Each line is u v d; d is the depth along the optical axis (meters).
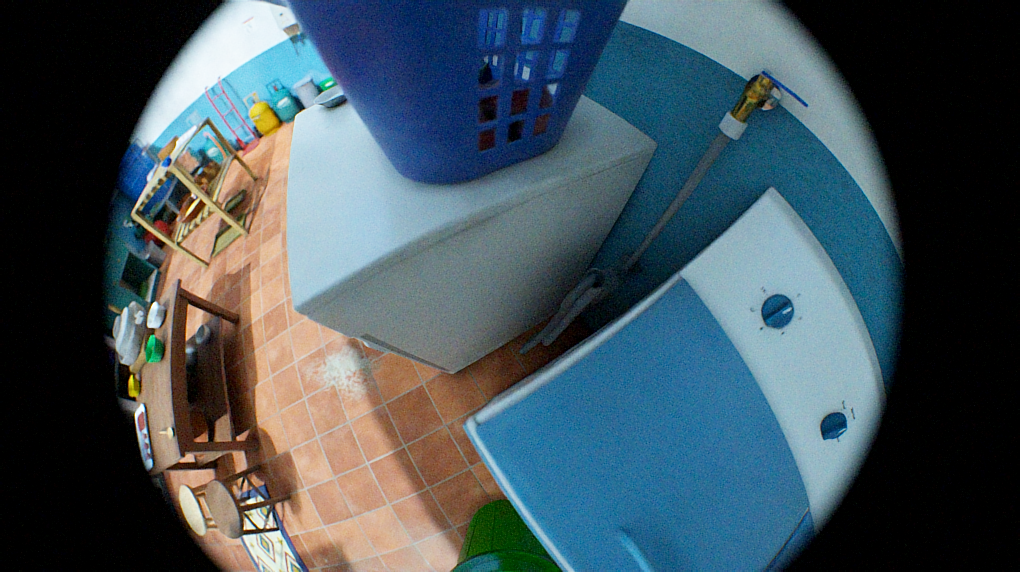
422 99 0.149
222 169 1.197
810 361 0.162
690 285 0.285
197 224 0.984
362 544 0.631
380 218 0.244
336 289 0.216
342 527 0.656
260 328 1.033
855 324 0.113
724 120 0.206
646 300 0.280
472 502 0.752
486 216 0.260
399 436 0.858
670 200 0.420
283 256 1.235
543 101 0.214
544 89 0.209
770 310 0.197
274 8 0.952
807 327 0.165
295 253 0.228
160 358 0.452
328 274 0.216
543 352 1.013
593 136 0.312
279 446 0.783
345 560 0.579
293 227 0.245
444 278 0.319
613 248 0.663
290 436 0.813
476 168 0.249
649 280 0.589
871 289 0.118
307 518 0.648
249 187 1.599
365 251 0.226
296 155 0.319
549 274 0.554
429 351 0.542
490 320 0.600
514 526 0.542
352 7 0.071
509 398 0.235
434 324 0.428
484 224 0.270
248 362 0.946
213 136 1.555
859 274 0.135
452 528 0.699
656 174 0.418
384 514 0.707
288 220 0.251
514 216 0.289
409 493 0.757
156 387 0.409
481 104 0.209
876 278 0.107
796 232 0.163
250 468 0.657
